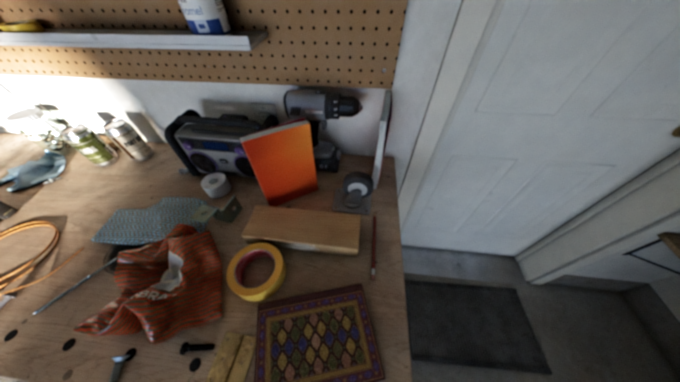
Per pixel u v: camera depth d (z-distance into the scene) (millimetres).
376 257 468
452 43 432
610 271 1093
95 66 547
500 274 1327
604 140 722
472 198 1012
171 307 392
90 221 542
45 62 555
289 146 456
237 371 345
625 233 847
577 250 1017
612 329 1135
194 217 467
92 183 629
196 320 387
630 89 600
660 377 1010
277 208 511
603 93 615
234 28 448
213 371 346
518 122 709
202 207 484
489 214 1092
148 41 398
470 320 1163
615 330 1132
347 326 367
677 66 547
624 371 1025
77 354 365
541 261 1203
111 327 338
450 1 397
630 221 831
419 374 1030
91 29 478
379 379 322
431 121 566
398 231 509
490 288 1265
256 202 573
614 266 1051
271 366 334
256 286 397
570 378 1012
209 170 607
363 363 335
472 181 929
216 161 578
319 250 469
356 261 463
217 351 364
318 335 359
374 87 507
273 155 451
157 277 435
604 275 1132
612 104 634
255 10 421
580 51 546
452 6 402
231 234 511
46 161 679
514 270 1340
